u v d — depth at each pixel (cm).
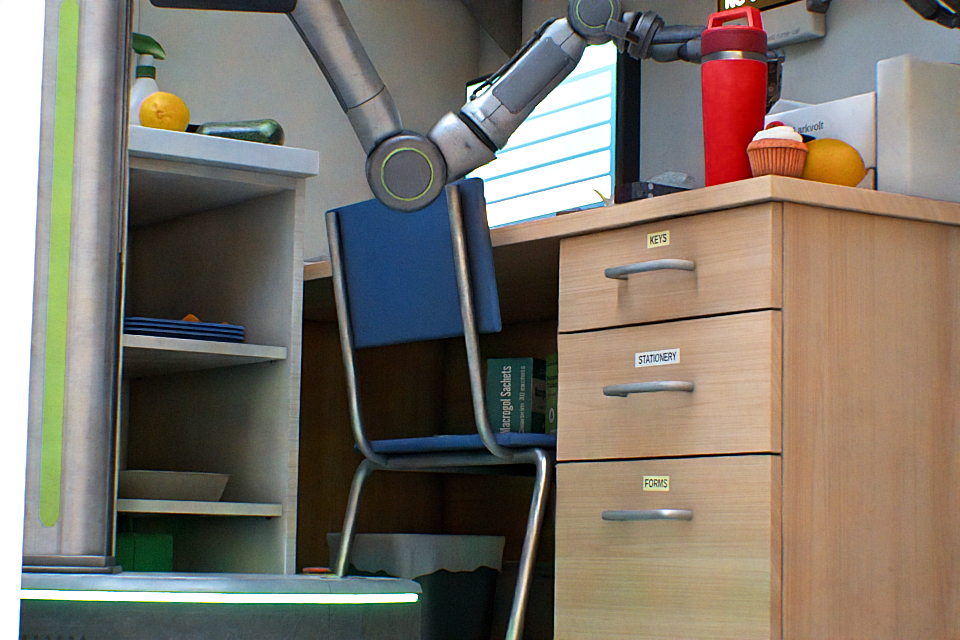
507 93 289.5
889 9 343.6
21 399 43.4
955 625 272.2
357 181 417.3
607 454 282.1
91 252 239.0
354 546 364.5
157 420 371.3
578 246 290.6
